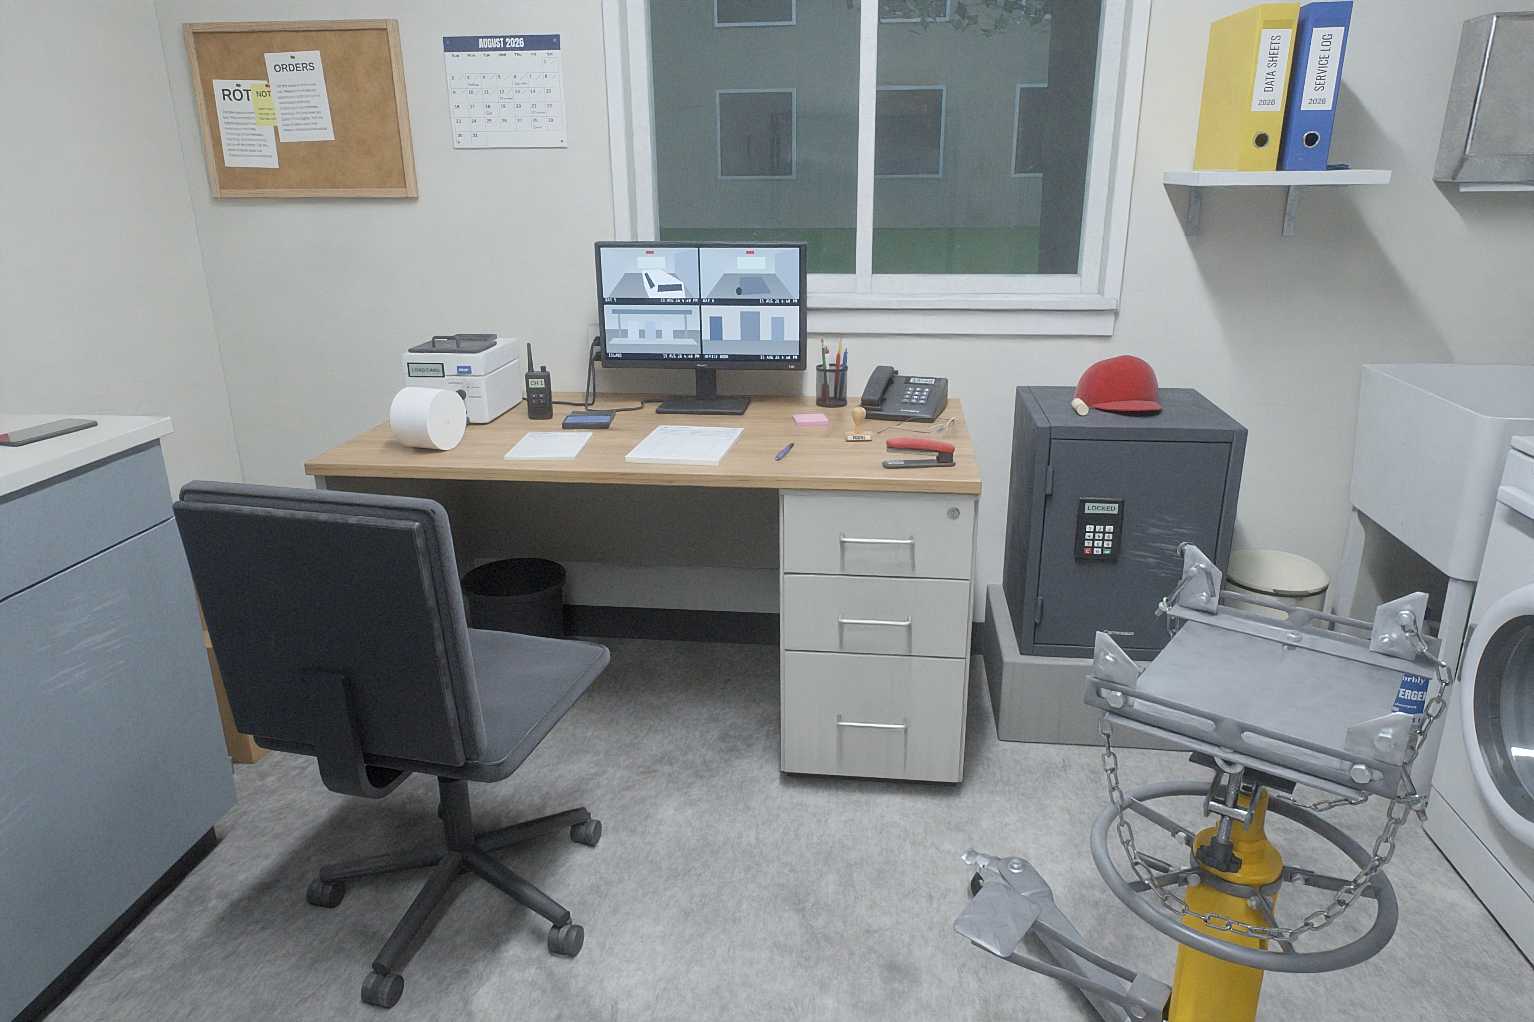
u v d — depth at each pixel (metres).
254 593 1.469
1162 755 2.381
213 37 2.568
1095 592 2.320
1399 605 1.208
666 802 2.221
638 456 2.104
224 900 1.940
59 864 1.638
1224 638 1.284
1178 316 2.523
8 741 1.535
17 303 2.198
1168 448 2.196
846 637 2.116
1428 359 2.487
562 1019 1.661
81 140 2.357
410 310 2.752
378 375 2.823
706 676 2.764
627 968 1.765
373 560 1.388
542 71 2.510
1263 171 2.130
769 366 2.507
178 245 2.682
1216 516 2.231
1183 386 2.575
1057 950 1.691
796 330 2.470
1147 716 1.084
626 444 2.241
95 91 2.394
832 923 1.864
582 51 2.489
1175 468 2.208
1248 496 2.645
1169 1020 1.335
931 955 1.787
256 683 1.543
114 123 2.454
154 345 2.605
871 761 2.203
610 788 2.272
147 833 1.831
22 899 1.570
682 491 2.792
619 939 1.831
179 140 2.675
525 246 2.659
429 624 1.408
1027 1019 1.654
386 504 1.382
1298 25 2.092
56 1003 1.708
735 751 2.410
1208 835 1.267
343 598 1.429
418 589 1.388
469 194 2.633
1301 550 2.674
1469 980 1.729
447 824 1.863
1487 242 2.389
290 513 1.398
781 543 2.086
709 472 2.032
